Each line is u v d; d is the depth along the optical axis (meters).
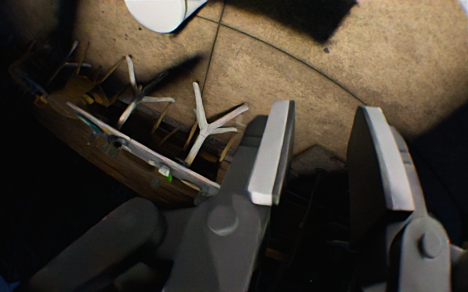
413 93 0.622
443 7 0.200
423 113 0.652
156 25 0.585
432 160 0.818
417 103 0.643
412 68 0.531
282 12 0.719
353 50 0.686
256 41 0.950
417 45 0.430
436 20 0.271
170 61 1.460
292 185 2.772
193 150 1.592
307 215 1.596
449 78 0.389
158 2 0.482
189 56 1.312
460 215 0.856
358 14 0.523
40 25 1.595
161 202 2.554
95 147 2.699
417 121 0.721
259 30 0.874
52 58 2.582
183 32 1.109
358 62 0.722
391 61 0.592
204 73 1.425
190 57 1.318
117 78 2.207
